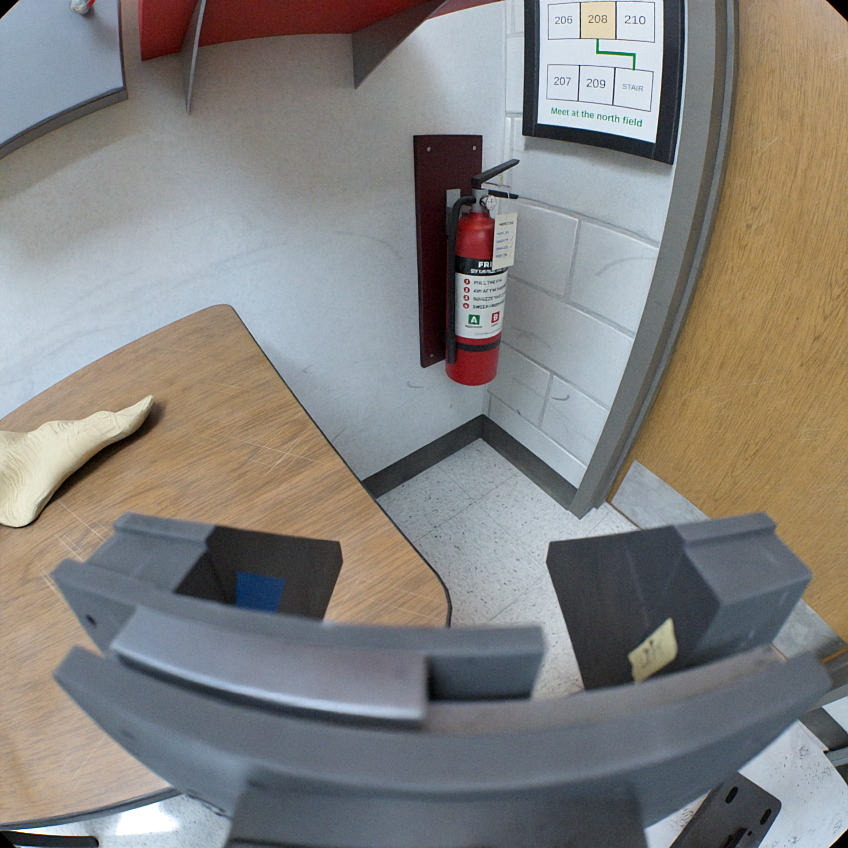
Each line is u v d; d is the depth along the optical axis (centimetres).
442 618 20.7
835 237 32.6
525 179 72.3
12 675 13.1
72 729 12.2
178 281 51.0
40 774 8.5
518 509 112.2
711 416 70.8
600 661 8.1
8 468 24.4
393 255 73.9
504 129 68.3
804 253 39.4
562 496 111.1
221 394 36.4
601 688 7.7
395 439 107.9
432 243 75.7
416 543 105.1
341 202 60.6
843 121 19.6
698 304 63.4
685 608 5.1
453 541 105.3
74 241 36.0
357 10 29.6
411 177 65.2
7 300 31.9
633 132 46.9
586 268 72.0
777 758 11.9
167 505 26.3
